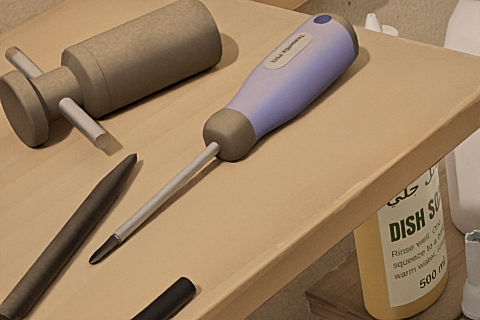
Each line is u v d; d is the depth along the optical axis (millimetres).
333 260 999
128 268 511
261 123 563
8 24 721
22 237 542
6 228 550
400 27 983
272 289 506
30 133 590
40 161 593
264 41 655
